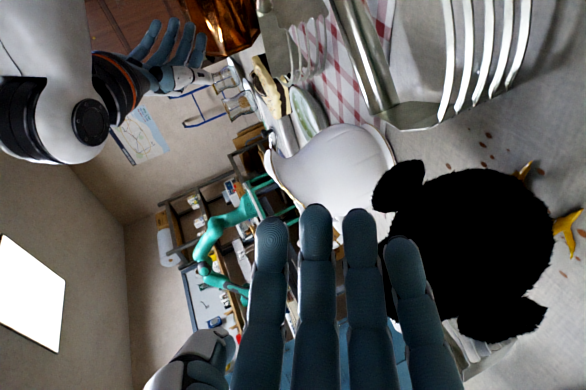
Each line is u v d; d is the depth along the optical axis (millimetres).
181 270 3623
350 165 296
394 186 164
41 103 245
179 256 3481
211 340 118
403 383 2071
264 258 140
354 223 130
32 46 238
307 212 140
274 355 126
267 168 340
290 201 3628
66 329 2422
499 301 137
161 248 3546
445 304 155
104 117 284
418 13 206
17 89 252
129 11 3174
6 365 1836
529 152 175
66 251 2856
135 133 3660
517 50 149
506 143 186
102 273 3268
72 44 252
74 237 3076
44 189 2959
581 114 142
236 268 3487
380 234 453
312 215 139
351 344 128
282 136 659
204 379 81
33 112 246
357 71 234
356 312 132
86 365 2454
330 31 326
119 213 4159
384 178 163
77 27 254
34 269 2363
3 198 2407
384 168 310
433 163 261
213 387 79
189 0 468
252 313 138
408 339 118
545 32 141
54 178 3206
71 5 248
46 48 240
